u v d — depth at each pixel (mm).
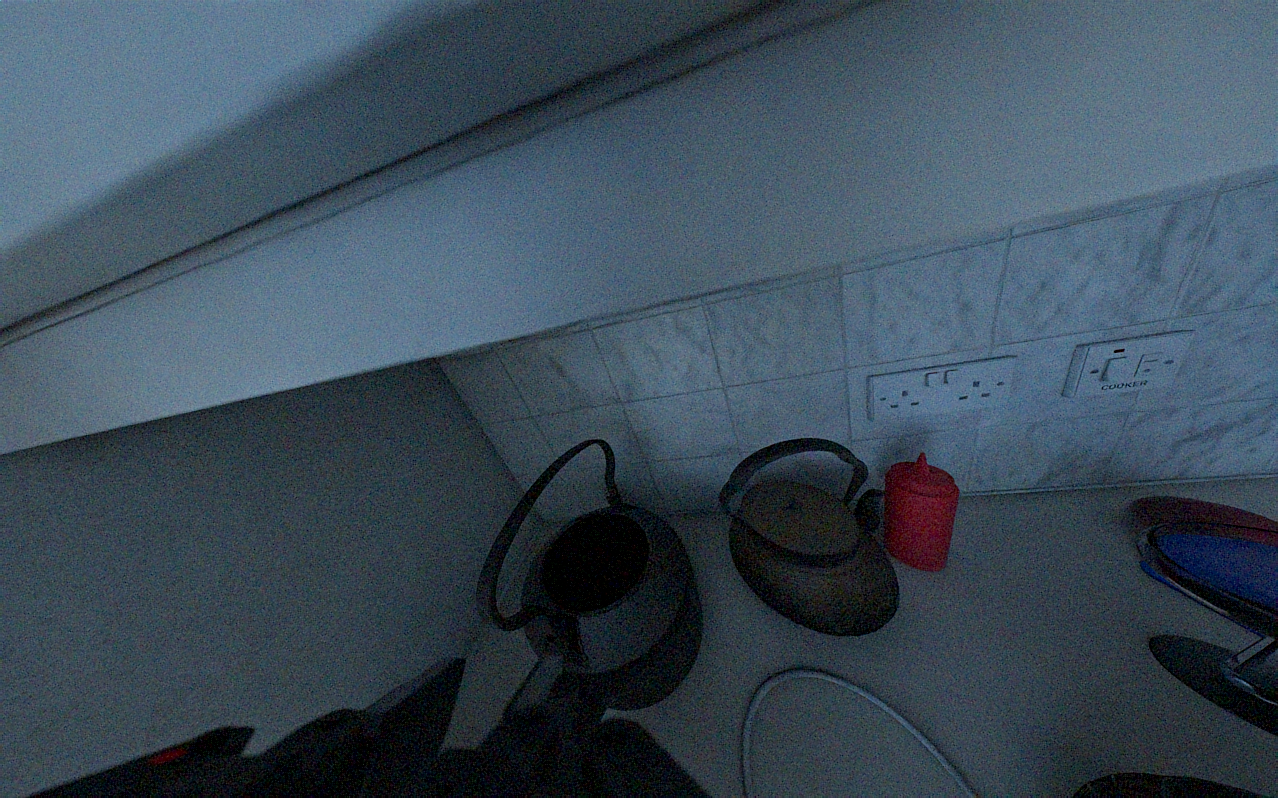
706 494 453
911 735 206
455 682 82
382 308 65
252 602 195
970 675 228
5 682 126
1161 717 191
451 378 416
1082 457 347
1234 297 262
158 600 164
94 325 79
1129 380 295
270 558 208
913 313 301
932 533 282
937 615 269
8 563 133
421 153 51
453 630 318
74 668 139
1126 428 326
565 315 60
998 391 317
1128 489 347
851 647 261
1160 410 313
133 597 158
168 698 159
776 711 232
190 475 187
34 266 56
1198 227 244
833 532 265
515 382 404
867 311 306
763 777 203
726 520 436
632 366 370
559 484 485
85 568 148
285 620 206
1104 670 216
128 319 76
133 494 166
